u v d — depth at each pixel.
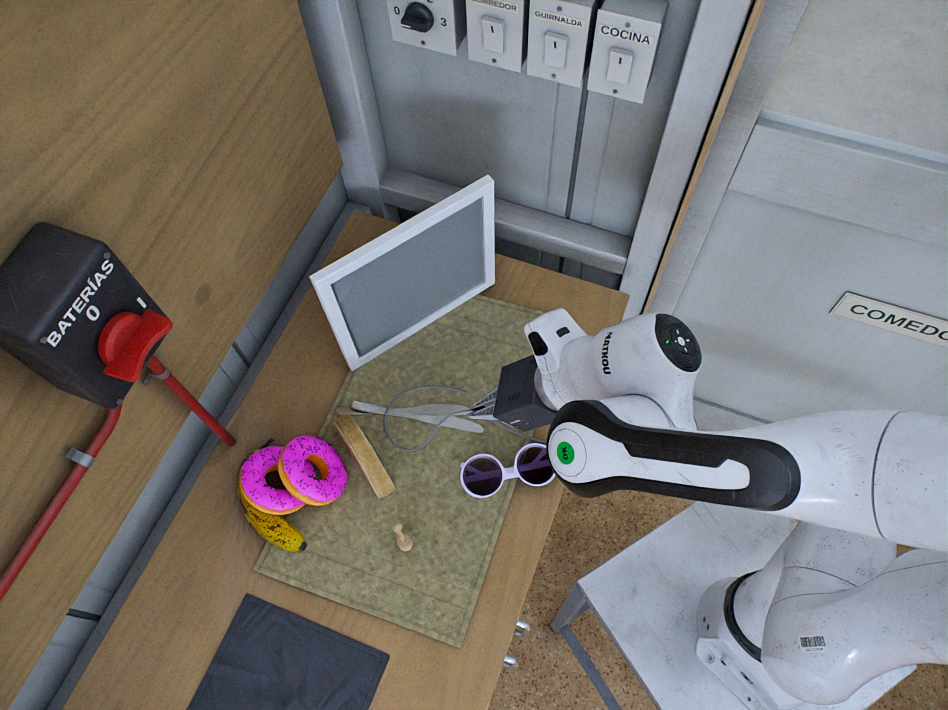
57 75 0.603
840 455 0.568
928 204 1.015
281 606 0.966
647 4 0.834
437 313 1.144
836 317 1.319
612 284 1.382
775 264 1.258
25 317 0.580
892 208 1.044
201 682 0.924
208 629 0.955
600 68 0.899
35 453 0.719
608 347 0.766
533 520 1.011
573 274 1.402
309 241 1.286
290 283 1.269
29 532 0.732
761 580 0.928
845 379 1.478
